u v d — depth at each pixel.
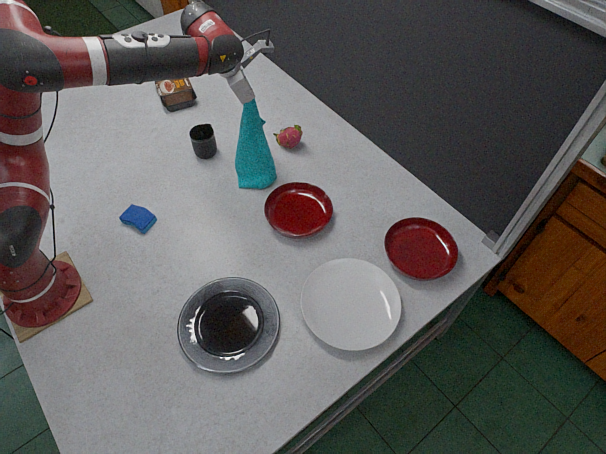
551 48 0.929
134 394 1.092
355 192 1.481
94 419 1.057
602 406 1.745
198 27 0.976
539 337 1.916
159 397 1.088
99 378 1.115
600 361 1.665
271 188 1.491
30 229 0.977
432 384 1.798
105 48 0.794
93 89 1.806
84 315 1.217
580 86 0.921
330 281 1.269
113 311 1.224
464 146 1.270
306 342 1.173
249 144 1.380
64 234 1.377
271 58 1.909
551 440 1.672
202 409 1.072
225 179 1.514
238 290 1.244
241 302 1.231
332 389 1.101
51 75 0.753
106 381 1.111
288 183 1.442
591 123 0.903
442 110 1.268
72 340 1.174
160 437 1.034
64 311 1.200
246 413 1.067
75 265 1.311
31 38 0.734
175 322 1.205
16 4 0.784
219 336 1.172
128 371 1.126
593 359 1.688
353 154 1.586
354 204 1.451
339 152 1.592
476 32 1.053
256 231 1.386
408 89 1.336
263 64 1.908
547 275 1.659
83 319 1.210
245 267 1.309
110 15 3.486
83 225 1.398
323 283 1.263
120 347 1.163
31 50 0.727
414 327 1.198
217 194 1.475
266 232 1.384
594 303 1.549
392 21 1.249
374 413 1.732
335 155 1.583
